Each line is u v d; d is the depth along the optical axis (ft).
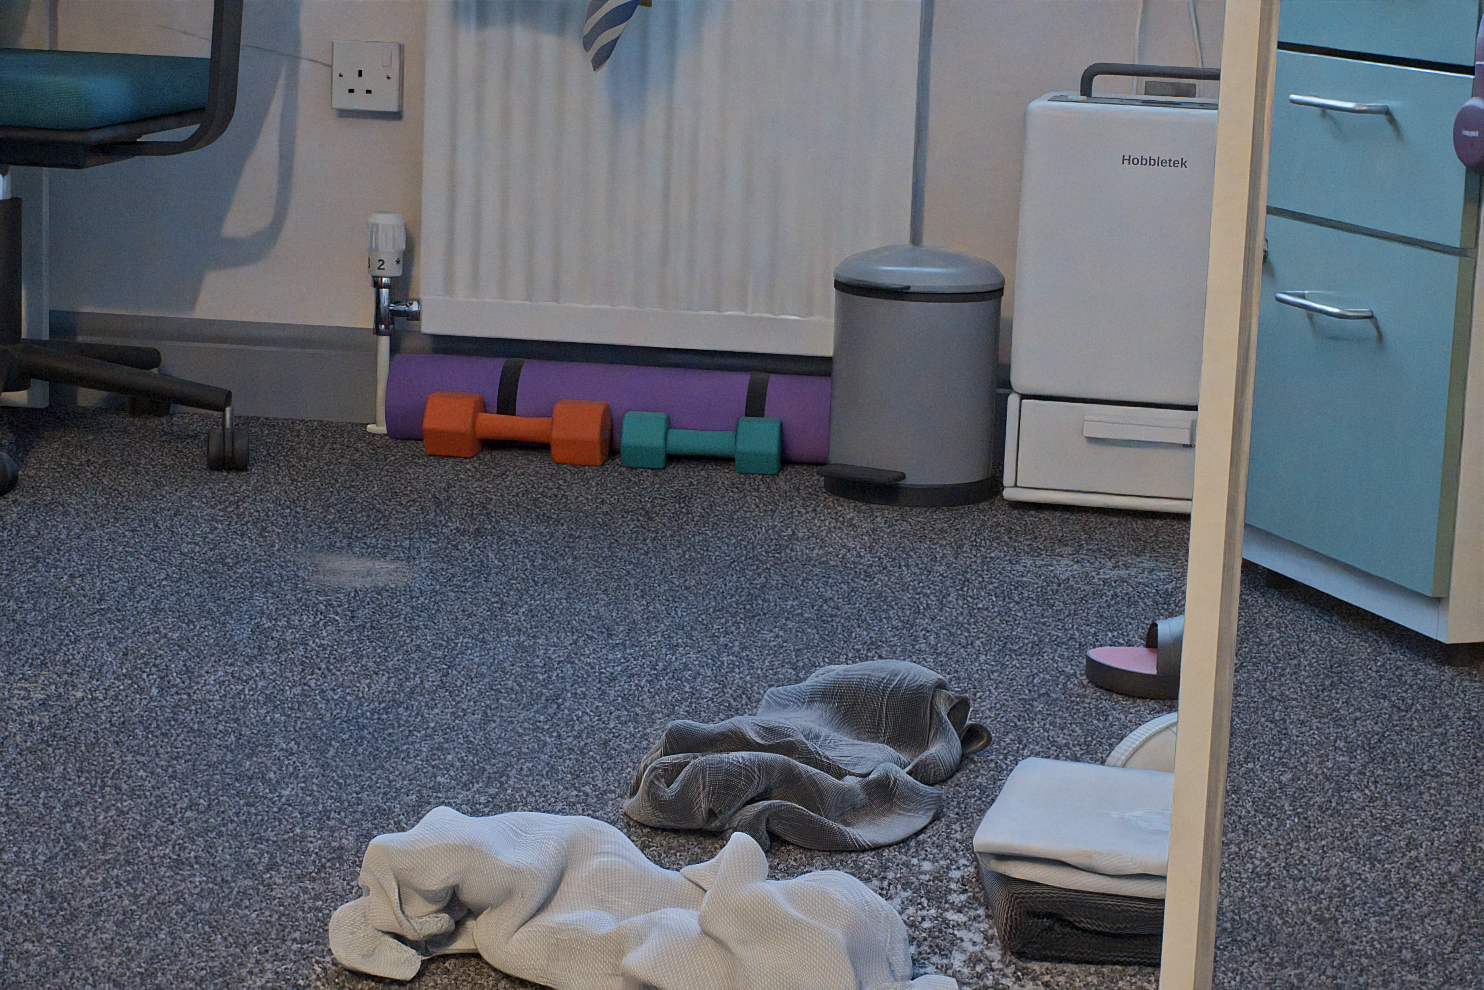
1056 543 11.881
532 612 10.480
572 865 7.154
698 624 10.419
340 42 13.441
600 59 12.484
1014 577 11.304
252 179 13.706
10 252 12.643
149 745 8.748
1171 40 13.141
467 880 7.006
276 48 13.591
